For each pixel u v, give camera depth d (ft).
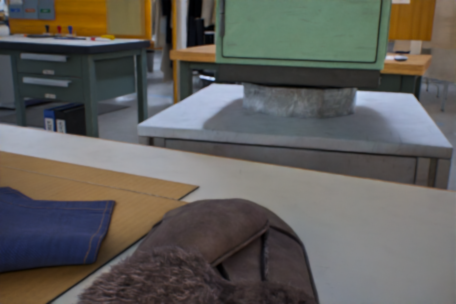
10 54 8.814
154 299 0.771
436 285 1.135
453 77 8.291
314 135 2.180
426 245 1.329
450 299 1.081
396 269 1.203
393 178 2.124
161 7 20.396
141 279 0.800
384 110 2.753
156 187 1.696
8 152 2.074
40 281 1.111
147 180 1.763
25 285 1.094
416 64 5.907
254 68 2.518
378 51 2.350
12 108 17.663
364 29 2.326
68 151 2.135
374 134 2.215
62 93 8.503
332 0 2.325
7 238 1.134
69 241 1.154
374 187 1.759
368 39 2.334
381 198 1.657
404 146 2.072
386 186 1.771
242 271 0.947
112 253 1.240
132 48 8.963
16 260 1.107
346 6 2.318
